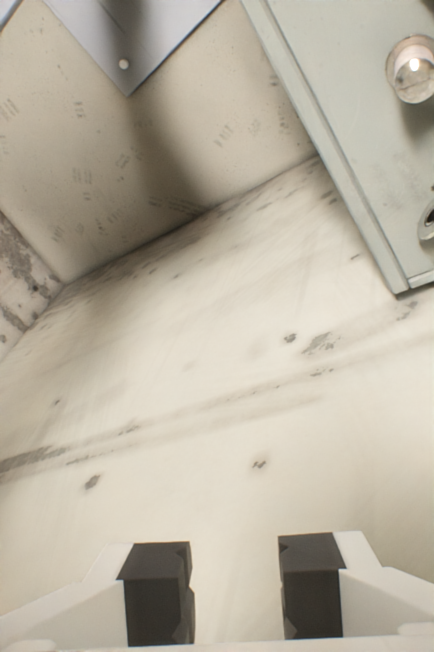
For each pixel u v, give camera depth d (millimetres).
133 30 1140
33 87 1277
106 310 1189
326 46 448
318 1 431
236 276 921
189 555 95
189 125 1246
